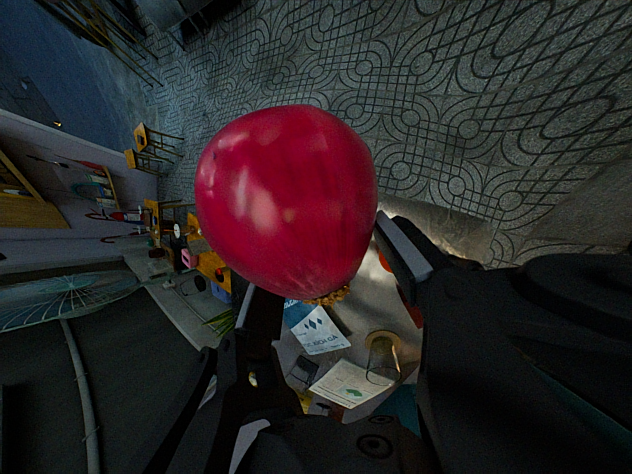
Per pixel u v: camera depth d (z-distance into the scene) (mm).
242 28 990
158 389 914
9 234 1252
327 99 889
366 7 688
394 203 256
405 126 767
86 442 753
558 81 526
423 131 736
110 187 1473
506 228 648
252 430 459
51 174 1291
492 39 559
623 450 500
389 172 863
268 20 901
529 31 533
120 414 821
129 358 1043
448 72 615
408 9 632
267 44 938
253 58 1005
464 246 222
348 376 359
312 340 337
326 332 318
